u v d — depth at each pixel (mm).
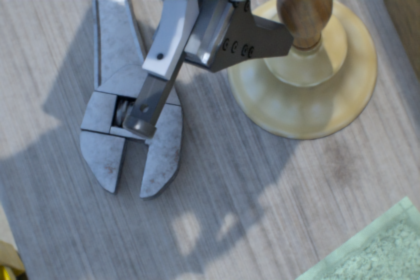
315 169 674
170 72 477
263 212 672
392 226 663
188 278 668
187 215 674
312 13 539
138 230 674
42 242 676
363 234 663
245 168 676
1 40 696
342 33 631
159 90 479
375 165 673
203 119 682
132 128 475
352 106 670
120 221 676
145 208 676
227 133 680
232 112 682
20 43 695
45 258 675
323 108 660
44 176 682
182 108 684
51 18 697
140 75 674
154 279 669
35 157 684
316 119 666
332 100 658
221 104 683
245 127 680
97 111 671
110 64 680
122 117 670
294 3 534
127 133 668
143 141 673
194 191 676
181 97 685
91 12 696
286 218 671
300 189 673
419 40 954
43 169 683
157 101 478
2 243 1291
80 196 679
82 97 688
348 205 670
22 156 685
